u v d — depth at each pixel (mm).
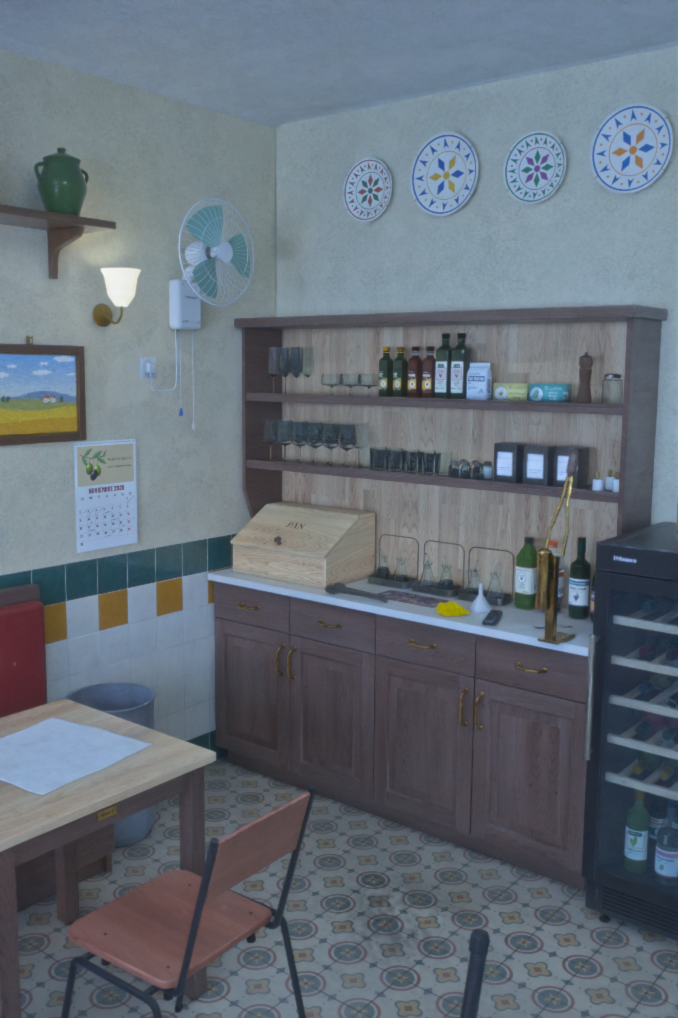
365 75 3673
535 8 2977
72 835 2405
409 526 4167
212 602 4394
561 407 3407
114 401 3862
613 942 3103
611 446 3563
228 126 4195
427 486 4087
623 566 2957
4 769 2584
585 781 3292
